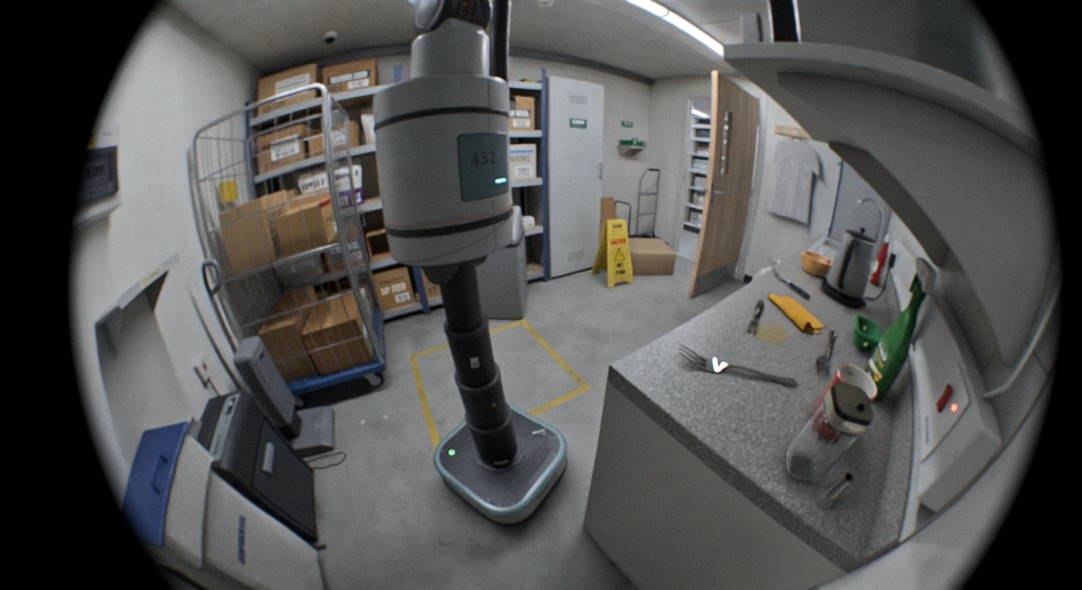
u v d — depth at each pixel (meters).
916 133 0.086
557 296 2.569
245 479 0.369
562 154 2.382
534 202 2.762
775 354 0.460
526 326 2.144
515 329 2.107
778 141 2.013
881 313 0.555
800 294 0.683
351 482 0.890
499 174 0.508
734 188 2.293
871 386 0.237
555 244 2.722
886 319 0.522
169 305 0.326
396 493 0.909
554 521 0.892
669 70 2.570
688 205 4.532
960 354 0.088
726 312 0.606
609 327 2.138
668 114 3.079
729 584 0.274
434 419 1.328
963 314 0.119
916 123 0.082
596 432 1.308
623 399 0.454
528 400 1.498
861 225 1.192
